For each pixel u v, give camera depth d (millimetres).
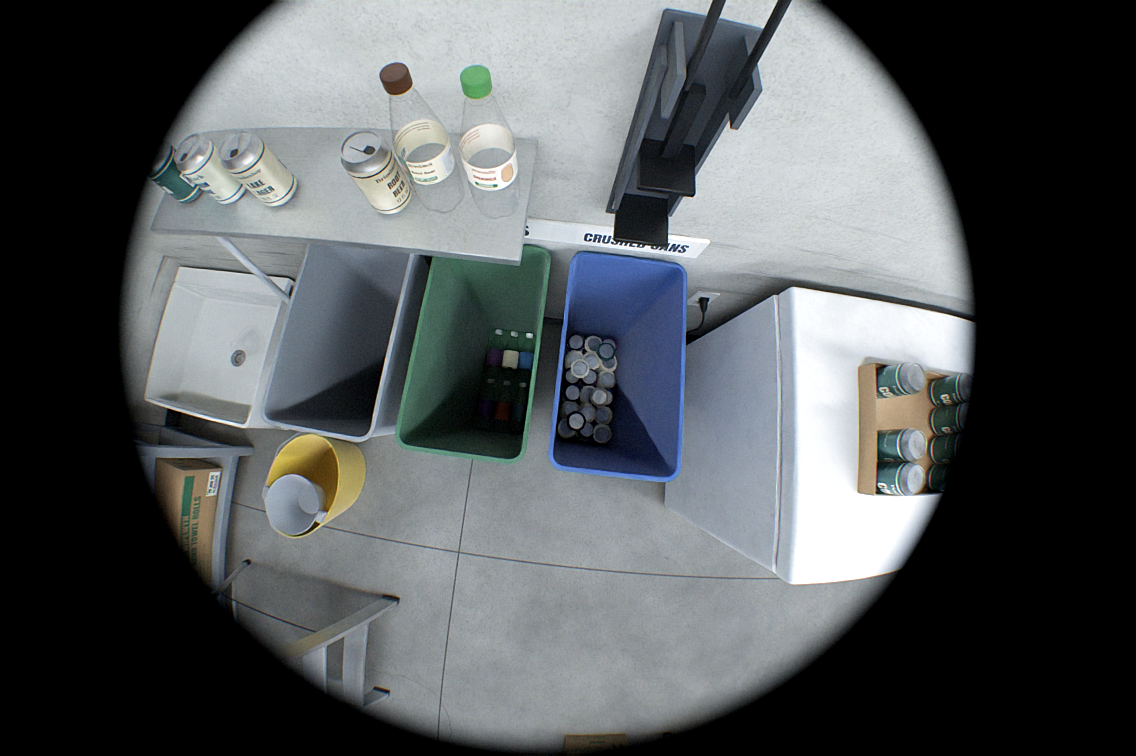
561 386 1579
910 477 582
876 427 678
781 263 881
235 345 1548
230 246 896
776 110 470
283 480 1217
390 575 1379
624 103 506
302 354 930
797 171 575
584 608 1362
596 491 1480
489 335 1631
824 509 683
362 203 562
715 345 1180
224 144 454
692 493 1195
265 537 1396
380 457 1499
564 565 1405
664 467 852
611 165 637
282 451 1247
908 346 775
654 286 1039
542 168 667
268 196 525
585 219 814
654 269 944
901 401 738
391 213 545
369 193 495
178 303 1443
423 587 1371
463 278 1128
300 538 1403
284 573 1361
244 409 1476
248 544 1384
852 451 714
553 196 746
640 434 1078
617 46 422
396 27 419
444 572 1389
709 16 295
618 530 1442
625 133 561
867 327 786
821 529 673
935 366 763
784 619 1341
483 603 1361
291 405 902
